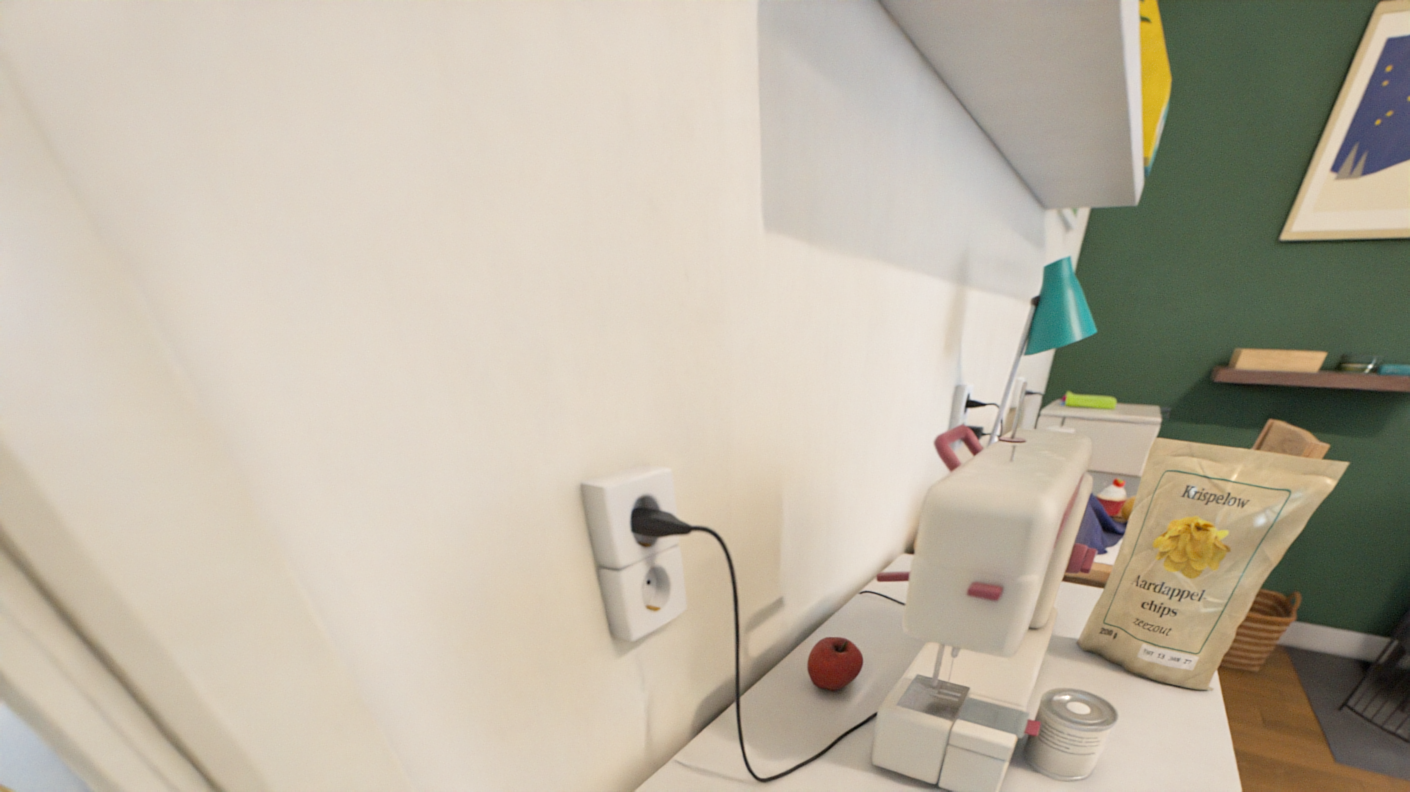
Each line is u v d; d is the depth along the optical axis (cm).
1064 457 48.8
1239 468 59.9
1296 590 239.6
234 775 26.0
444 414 30.5
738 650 46.4
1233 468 60.1
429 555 32.0
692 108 38.9
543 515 37.9
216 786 26.2
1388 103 165.2
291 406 24.8
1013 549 39.2
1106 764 58.8
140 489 20.6
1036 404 232.5
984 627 43.3
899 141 65.9
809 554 77.7
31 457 18.3
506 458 34.4
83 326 18.4
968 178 89.1
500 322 31.7
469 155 28.0
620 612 45.2
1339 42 164.5
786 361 58.5
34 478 18.5
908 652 78.2
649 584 48.8
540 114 30.3
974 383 130.9
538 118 30.3
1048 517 37.6
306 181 23.1
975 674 57.9
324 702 28.1
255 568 24.2
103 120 18.5
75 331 18.3
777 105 46.2
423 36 25.1
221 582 23.3
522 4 28.1
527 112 29.7
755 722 63.5
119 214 19.3
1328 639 242.7
